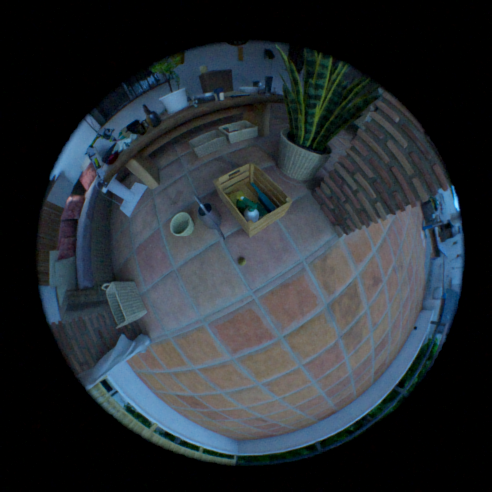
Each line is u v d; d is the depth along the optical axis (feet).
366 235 2.523
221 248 2.499
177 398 1.682
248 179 2.552
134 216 2.688
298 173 2.456
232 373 2.047
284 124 3.321
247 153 2.915
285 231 2.542
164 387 1.773
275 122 3.339
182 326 2.252
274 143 3.011
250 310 2.316
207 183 2.747
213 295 2.363
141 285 2.381
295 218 2.580
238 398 1.840
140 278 2.412
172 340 2.181
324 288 2.349
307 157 1.826
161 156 3.097
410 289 2.126
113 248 2.556
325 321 2.230
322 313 2.264
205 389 1.895
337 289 2.335
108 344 0.865
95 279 1.467
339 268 2.404
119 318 1.585
